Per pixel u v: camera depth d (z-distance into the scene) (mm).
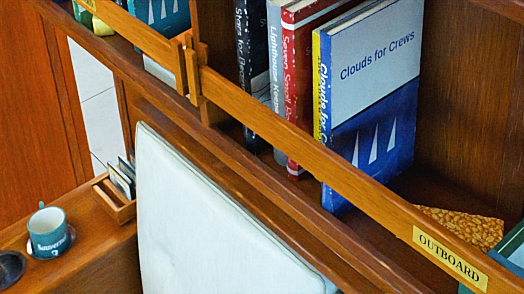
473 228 802
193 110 1012
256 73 900
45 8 1330
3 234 1554
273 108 904
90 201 1620
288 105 860
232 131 1000
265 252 1107
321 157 762
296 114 861
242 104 855
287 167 913
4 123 2293
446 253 656
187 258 1280
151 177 1345
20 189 2417
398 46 809
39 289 1424
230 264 1178
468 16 783
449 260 656
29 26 2235
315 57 824
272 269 1103
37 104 2349
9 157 2347
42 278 1446
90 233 1539
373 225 838
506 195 824
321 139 802
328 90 761
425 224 667
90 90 3324
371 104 815
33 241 1489
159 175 1311
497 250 722
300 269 1068
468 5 778
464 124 843
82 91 3322
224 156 968
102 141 3009
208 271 1231
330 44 734
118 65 1149
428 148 905
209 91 908
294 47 817
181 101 1032
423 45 851
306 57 837
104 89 3323
